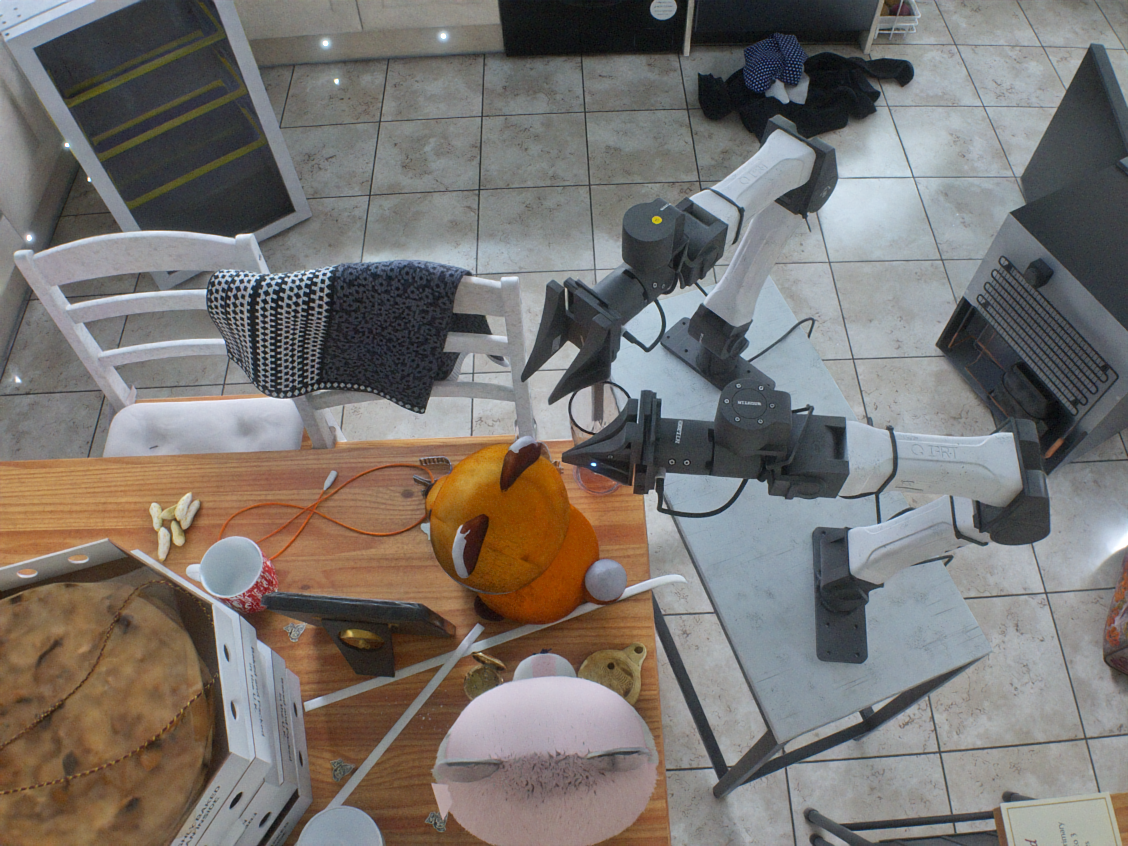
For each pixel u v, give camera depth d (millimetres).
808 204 1136
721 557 1261
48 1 1711
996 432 902
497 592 1013
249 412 1606
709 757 1640
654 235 921
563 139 2668
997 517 874
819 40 2896
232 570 1166
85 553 935
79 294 2400
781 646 1193
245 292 1265
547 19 2734
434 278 1271
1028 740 1745
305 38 2804
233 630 926
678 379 1418
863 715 1663
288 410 1610
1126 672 1790
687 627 1889
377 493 1244
